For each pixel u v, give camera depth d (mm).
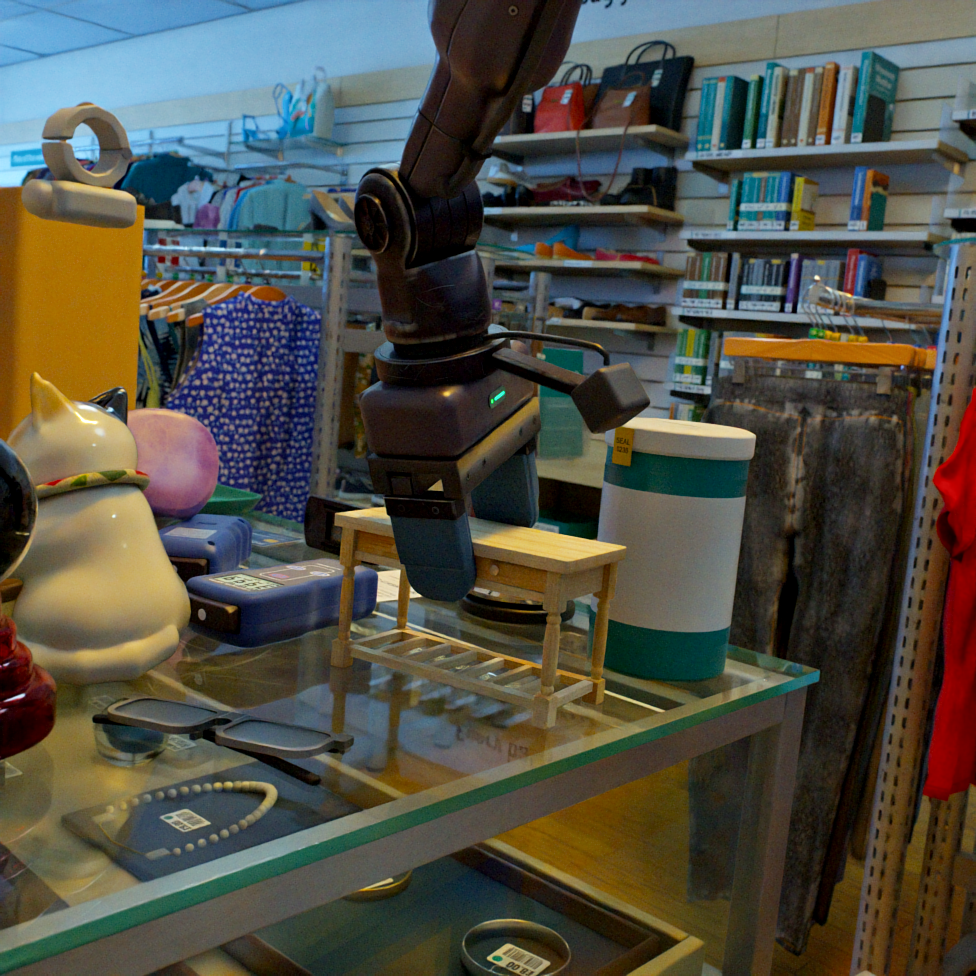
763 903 717
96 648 558
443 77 472
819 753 1801
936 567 1622
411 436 543
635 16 4380
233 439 2612
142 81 6818
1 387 1162
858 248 3787
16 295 1133
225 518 876
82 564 566
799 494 1826
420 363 540
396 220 518
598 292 4531
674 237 4278
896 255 3712
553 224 4676
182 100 6480
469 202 533
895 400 1704
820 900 1858
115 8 6223
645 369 4391
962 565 1411
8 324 1145
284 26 5864
